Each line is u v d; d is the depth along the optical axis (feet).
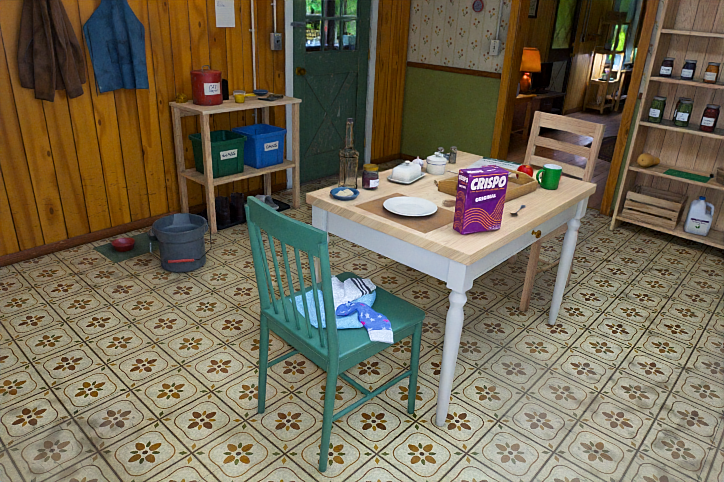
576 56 26.482
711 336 8.616
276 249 10.975
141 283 9.423
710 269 11.000
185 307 8.761
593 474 5.895
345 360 5.413
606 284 10.177
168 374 7.177
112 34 9.813
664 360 7.954
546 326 8.712
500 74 14.661
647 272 10.739
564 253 8.211
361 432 6.364
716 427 6.643
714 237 11.628
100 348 7.626
